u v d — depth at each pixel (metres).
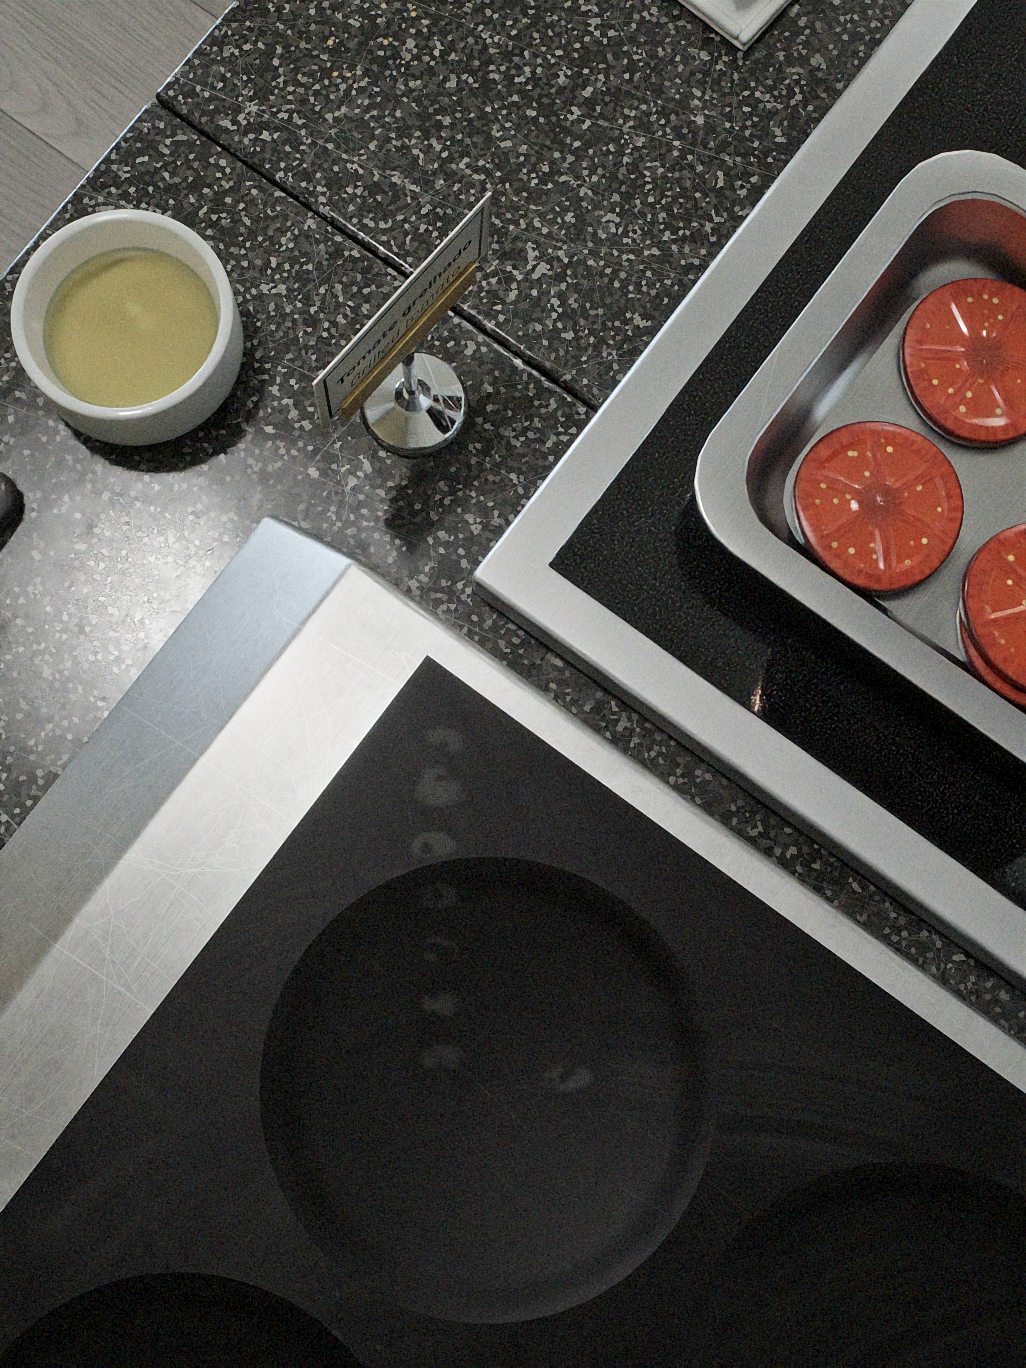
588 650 0.662
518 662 0.684
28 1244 0.528
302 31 0.728
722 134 0.722
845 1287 0.535
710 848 0.569
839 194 0.692
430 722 0.556
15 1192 0.549
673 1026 0.546
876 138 0.696
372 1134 0.541
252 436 0.698
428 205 0.716
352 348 0.584
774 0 0.723
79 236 0.671
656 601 0.663
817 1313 0.533
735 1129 0.536
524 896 0.553
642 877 0.548
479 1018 0.547
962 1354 0.532
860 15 0.732
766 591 0.664
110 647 0.683
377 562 0.690
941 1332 0.533
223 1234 0.529
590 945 0.552
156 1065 0.537
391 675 0.578
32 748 0.676
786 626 0.662
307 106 0.723
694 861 0.549
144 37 1.702
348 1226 0.535
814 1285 0.535
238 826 0.569
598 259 0.712
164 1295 0.530
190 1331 0.531
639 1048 0.546
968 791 0.652
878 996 0.543
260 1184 0.532
